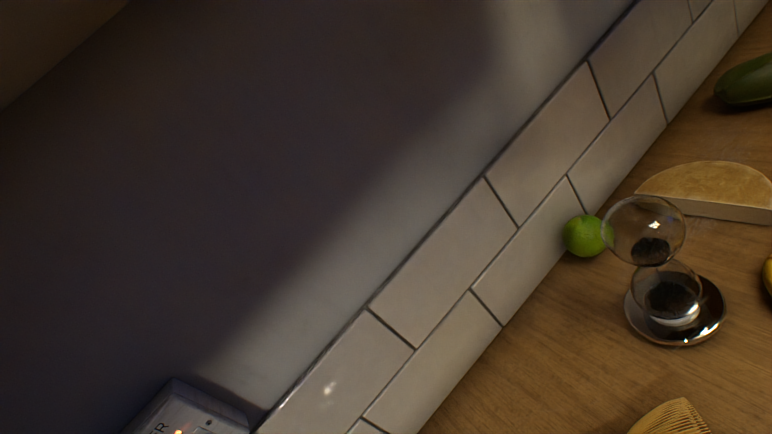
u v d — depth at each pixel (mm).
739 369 362
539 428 430
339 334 419
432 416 517
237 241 347
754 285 397
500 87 439
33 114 262
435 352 487
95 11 233
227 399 382
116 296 314
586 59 483
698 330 386
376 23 355
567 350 467
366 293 426
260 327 379
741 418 340
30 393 303
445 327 484
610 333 451
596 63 486
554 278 542
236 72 312
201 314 349
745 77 503
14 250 276
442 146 423
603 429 395
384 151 392
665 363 399
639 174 570
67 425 321
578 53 481
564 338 479
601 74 496
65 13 202
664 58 550
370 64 362
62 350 306
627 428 383
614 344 440
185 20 288
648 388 394
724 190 449
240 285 359
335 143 366
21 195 270
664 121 587
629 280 477
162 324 336
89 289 304
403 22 366
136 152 295
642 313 427
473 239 467
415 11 369
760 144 490
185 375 356
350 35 346
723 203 440
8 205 268
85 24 239
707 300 398
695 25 560
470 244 467
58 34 218
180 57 292
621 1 492
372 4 348
